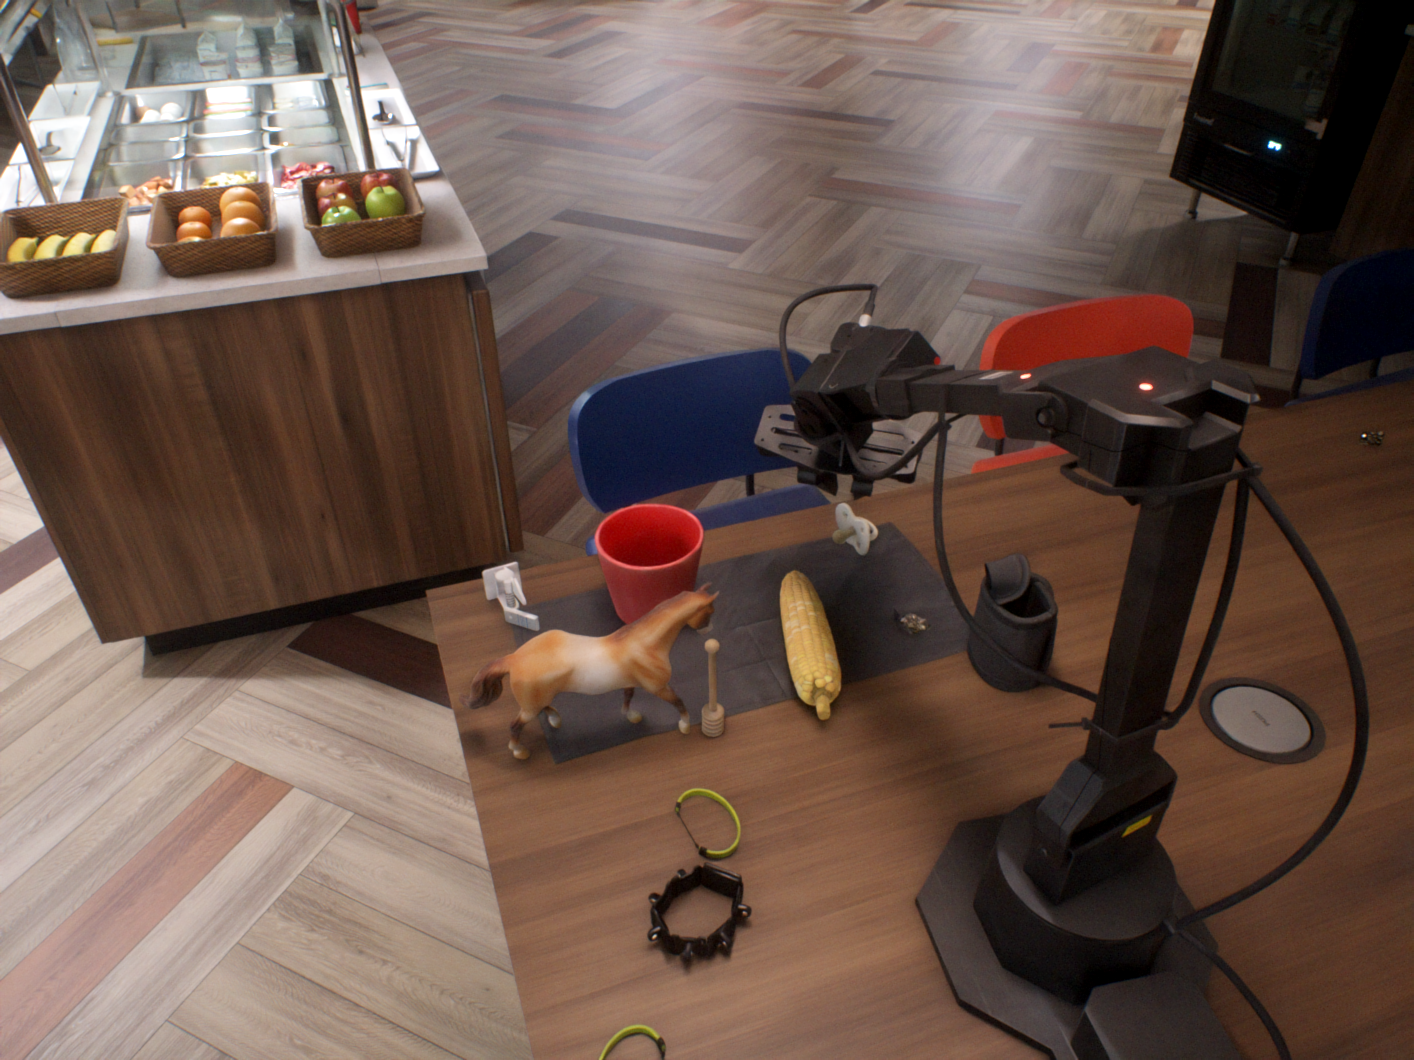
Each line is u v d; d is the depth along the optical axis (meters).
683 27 7.692
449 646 1.039
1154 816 0.711
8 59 6.916
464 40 7.355
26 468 1.962
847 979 0.757
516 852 0.845
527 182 4.933
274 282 1.888
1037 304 3.840
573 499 2.843
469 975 1.738
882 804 0.883
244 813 2.004
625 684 0.877
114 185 2.394
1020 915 0.721
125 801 2.027
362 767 2.094
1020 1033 0.717
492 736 0.944
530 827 0.864
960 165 5.127
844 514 1.157
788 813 0.875
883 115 5.831
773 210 4.628
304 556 2.276
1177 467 0.536
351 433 2.144
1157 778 0.687
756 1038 0.723
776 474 2.940
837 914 0.799
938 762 0.919
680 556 1.082
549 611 1.080
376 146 2.516
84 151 2.506
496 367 2.173
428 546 2.371
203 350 1.945
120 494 2.053
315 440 2.126
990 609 0.956
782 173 5.033
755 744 0.936
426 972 1.742
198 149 2.566
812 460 0.948
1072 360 0.639
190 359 1.947
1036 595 0.977
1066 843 0.671
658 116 5.821
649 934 0.768
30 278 1.814
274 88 2.988
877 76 6.529
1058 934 0.703
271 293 1.898
